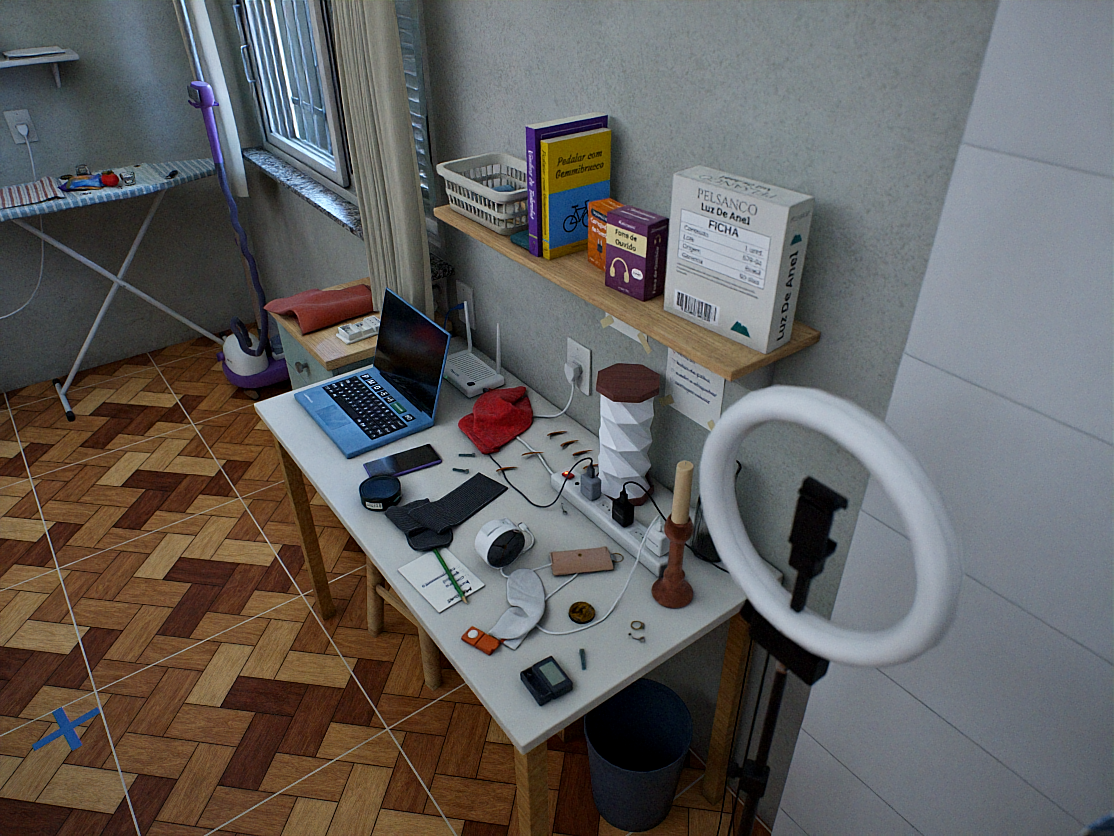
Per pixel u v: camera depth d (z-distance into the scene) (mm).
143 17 3122
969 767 1105
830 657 790
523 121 1657
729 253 1132
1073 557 880
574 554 1492
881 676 1183
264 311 2955
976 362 894
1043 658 952
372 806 1878
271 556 2580
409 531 1541
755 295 1126
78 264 3376
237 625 2340
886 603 1126
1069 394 823
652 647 1326
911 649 701
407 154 1833
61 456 3040
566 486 1629
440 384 1826
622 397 1473
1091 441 821
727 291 1161
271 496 2833
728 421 791
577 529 1569
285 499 2818
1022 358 850
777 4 1083
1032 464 881
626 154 1434
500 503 1637
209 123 2735
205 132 3441
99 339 3562
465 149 1887
